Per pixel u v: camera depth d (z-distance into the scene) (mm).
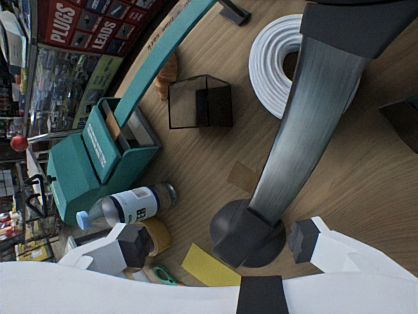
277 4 283
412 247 213
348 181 253
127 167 427
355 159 245
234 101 360
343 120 253
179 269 482
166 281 506
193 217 435
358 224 242
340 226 260
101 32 1374
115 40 1543
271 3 288
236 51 346
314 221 84
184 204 447
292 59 289
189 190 435
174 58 411
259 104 334
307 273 292
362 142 236
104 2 1162
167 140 458
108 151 393
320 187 283
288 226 317
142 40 1733
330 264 67
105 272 74
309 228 80
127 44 1671
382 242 227
